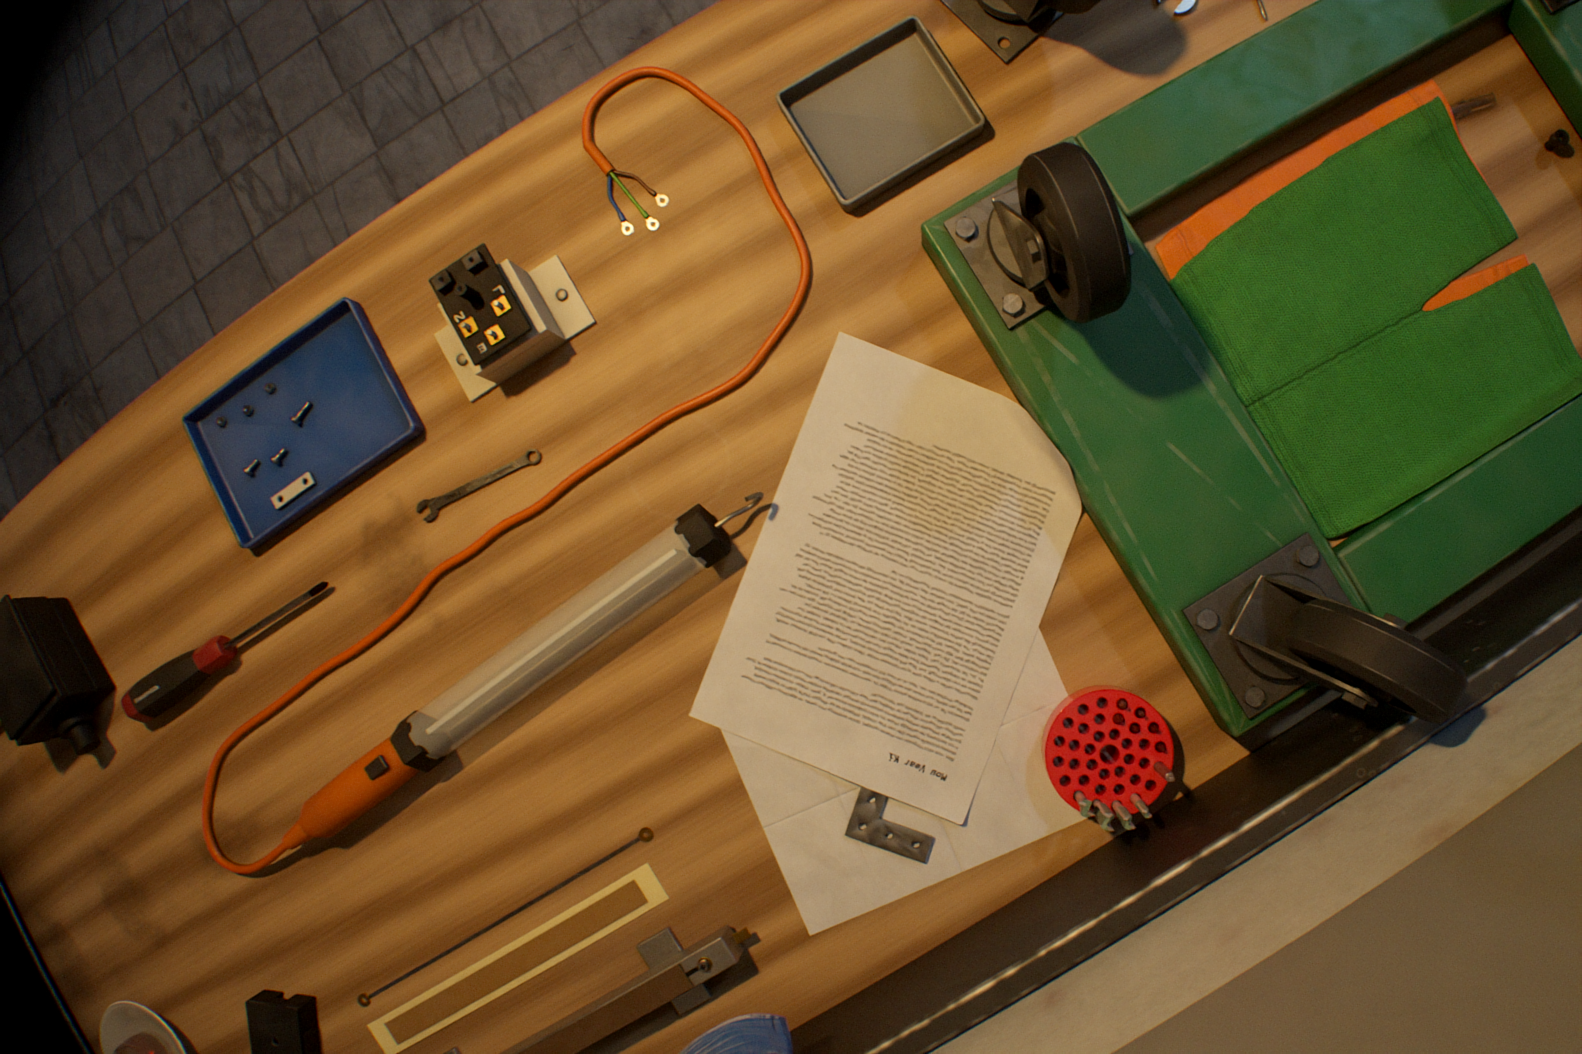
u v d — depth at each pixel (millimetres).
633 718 632
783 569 634
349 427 634
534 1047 594
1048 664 633
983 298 599
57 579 634
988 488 635
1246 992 392
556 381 638
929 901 628
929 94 640
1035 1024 498
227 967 626
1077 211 464
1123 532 595
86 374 1542
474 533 635
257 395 635
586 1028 595
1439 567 599
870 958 627
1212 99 607
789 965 627
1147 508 596
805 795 630
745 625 633
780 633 633
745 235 641
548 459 636
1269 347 634
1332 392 634
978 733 631
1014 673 632
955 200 641
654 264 640
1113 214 465
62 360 1543
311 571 634
